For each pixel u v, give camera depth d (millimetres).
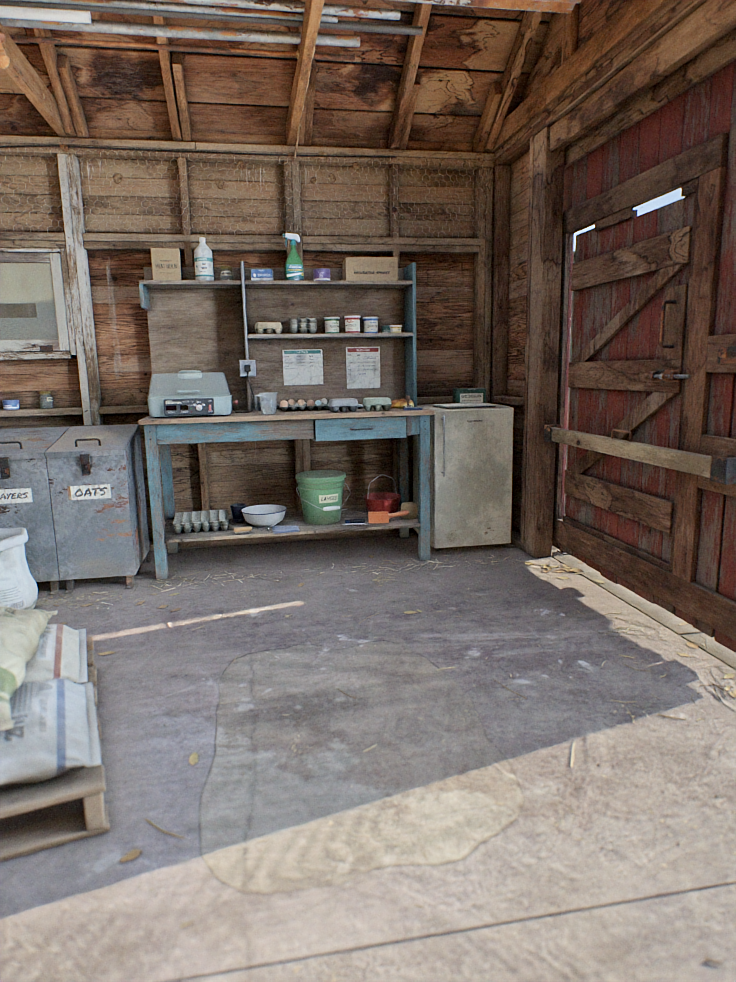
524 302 3807
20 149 3469
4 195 3574
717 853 1433
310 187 3844
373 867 1414
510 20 3313
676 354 2538
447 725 1966
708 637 2553
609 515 3126
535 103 3288
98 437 3368
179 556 3831
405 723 1982
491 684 2214
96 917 1299
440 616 2826
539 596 3044
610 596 3024
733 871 1382
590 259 3129
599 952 1199
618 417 3005
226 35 2717
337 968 1178
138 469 3550
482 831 1516
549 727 1945
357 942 1230
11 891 1370
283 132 3727
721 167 2257
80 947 1232
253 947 1224
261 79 3430
